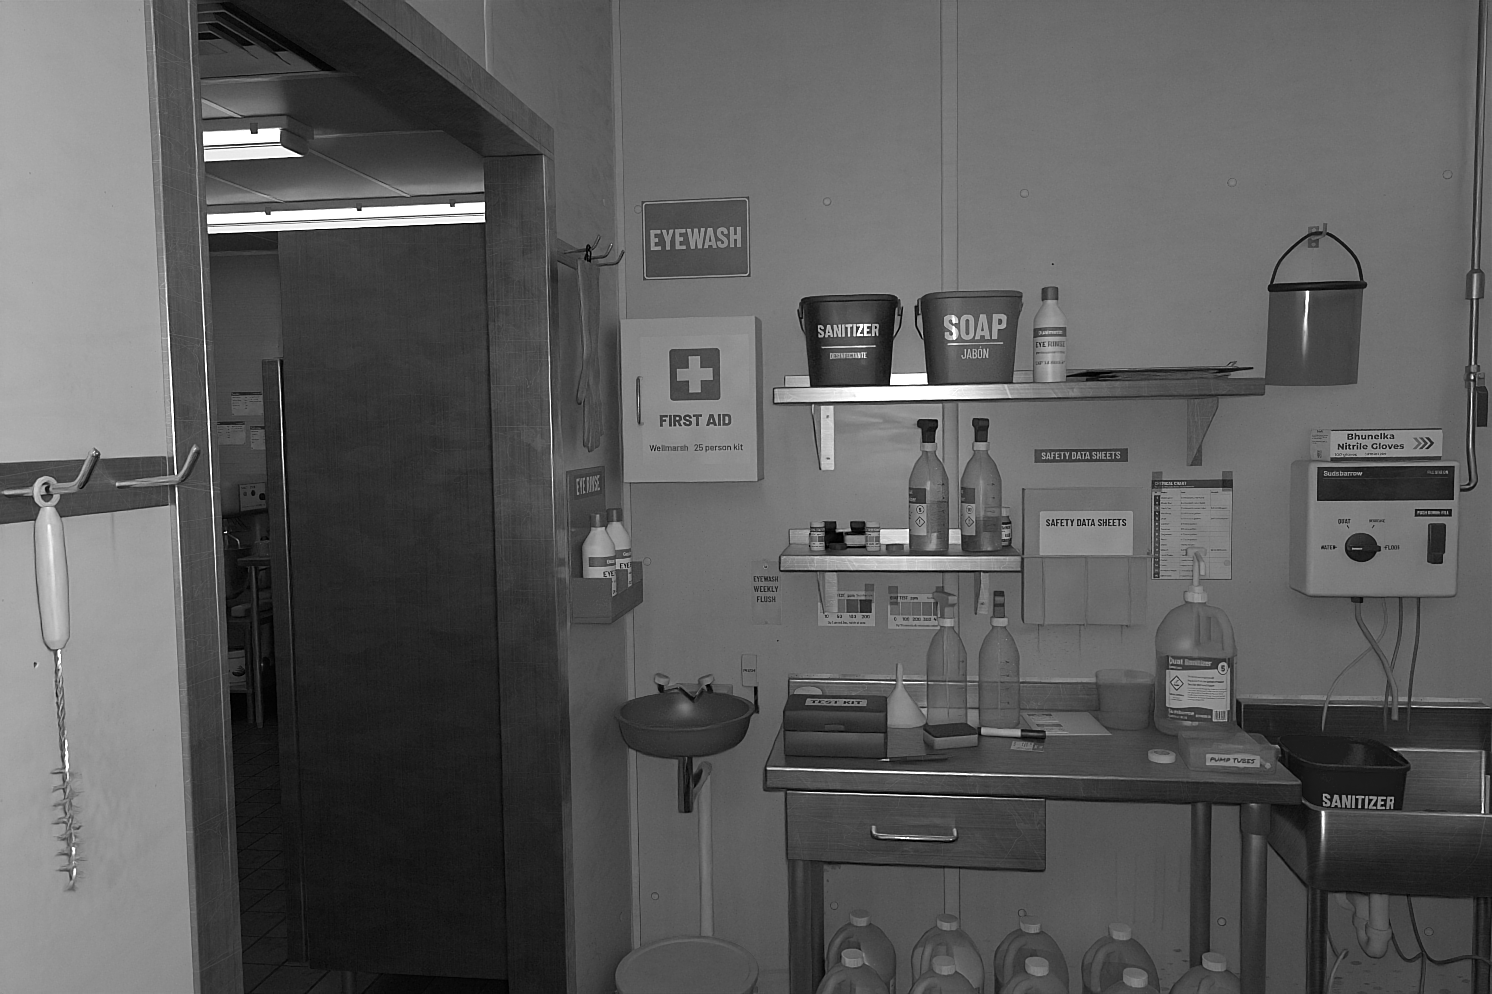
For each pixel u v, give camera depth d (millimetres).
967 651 2424
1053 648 2398
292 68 3096
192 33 971
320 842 2733
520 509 1987
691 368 2339
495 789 2661
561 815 2016
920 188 2371
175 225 946
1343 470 2185
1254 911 1956
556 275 2002
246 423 6273
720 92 2415
